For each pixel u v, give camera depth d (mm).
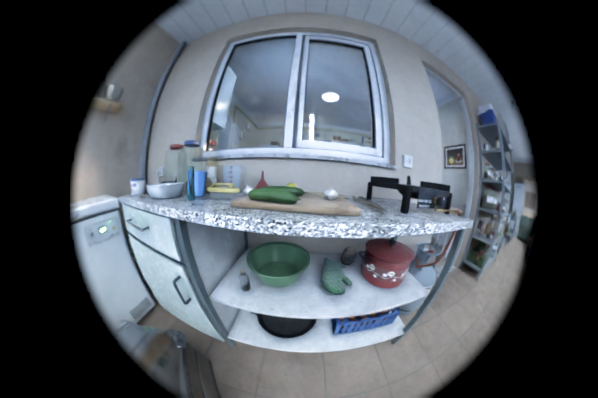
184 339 191
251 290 444
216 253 460
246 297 402
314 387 215
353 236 240
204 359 217
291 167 735
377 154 777
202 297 320
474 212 748
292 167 735
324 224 237
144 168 685
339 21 481
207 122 739
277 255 677
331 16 462
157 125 671
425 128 657
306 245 809
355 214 291
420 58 502
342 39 597
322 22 496
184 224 293
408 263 421
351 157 772
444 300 547
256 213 273
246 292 428
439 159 690
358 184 742
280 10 409
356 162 694
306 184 749
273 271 583
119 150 359
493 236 448
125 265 245
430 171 710
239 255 675
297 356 417
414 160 704
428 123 647
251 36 572
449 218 275
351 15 415
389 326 448
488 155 508
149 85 404
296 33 583
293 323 541
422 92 598
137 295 253
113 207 220
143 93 387
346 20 469
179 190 384
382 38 501
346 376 263
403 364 220
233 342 407
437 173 709
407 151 697
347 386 197
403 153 701
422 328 413
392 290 432
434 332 323
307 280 543
